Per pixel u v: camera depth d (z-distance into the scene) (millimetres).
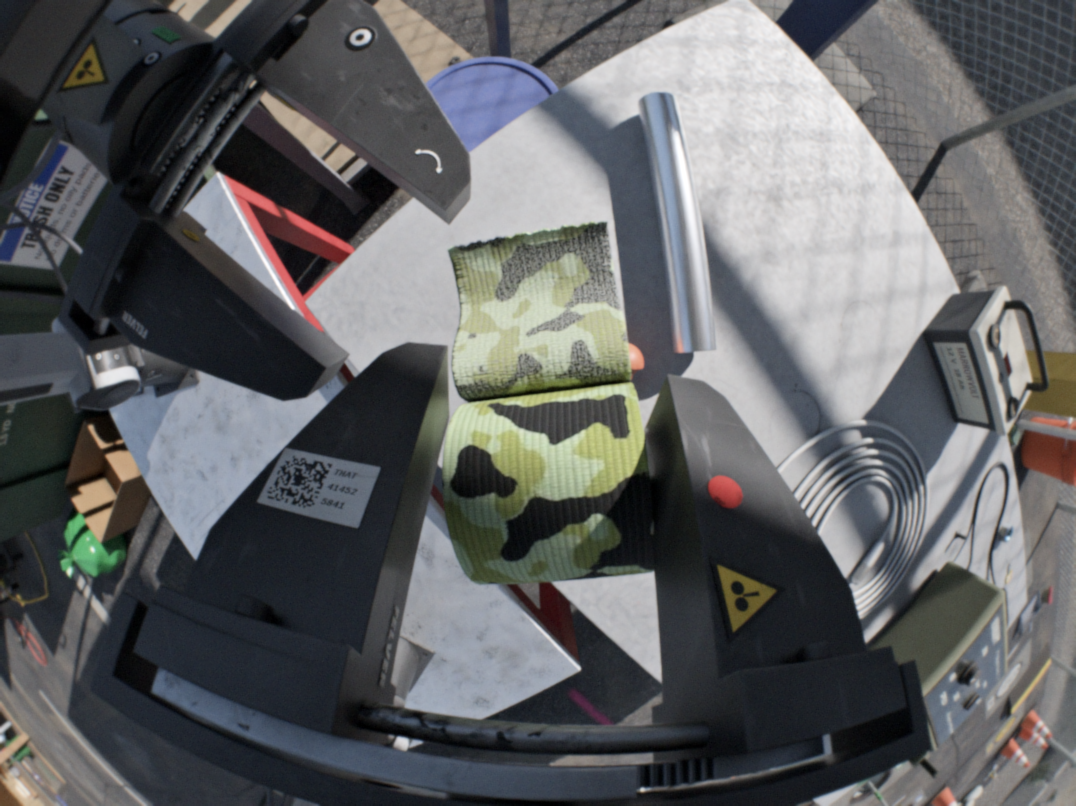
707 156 383
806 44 847
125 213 75
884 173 386
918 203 1127
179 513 448
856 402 416
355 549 65
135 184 83
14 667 1311
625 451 101
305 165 763
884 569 437
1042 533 1344
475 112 734
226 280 95
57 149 360
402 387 92
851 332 407
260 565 59
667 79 372
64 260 552
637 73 371
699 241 356
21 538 1178
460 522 105
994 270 1162
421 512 93
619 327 120
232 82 82
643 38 1052
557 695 1285
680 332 371
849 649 59
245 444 441
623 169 384
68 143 376
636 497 99
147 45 58
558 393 123
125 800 1479
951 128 1086
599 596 431
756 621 63
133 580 1209
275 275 426
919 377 416
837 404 416
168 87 70
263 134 590
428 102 91
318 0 74
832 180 387
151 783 1404
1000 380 318
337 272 387
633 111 376
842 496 422
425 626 471
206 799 1397
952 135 1091
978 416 367
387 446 80
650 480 109
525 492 103
